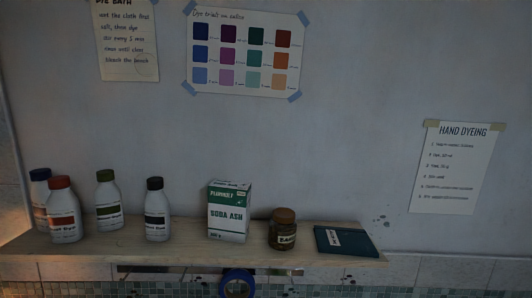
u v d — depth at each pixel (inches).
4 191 25.11
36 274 27.87
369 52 23.26
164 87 23.38
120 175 25.56
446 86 24.41
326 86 23.96
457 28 23.00
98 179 21.90
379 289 30.42
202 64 22.90
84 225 24.13
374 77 23.90
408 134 25.60
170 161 25.37
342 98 24.33
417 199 27.58
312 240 23.97
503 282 30.78
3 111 23.04
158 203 21.22
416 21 22.69
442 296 31.06
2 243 26.66
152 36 22.09
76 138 24.34
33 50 22.09
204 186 26.26
